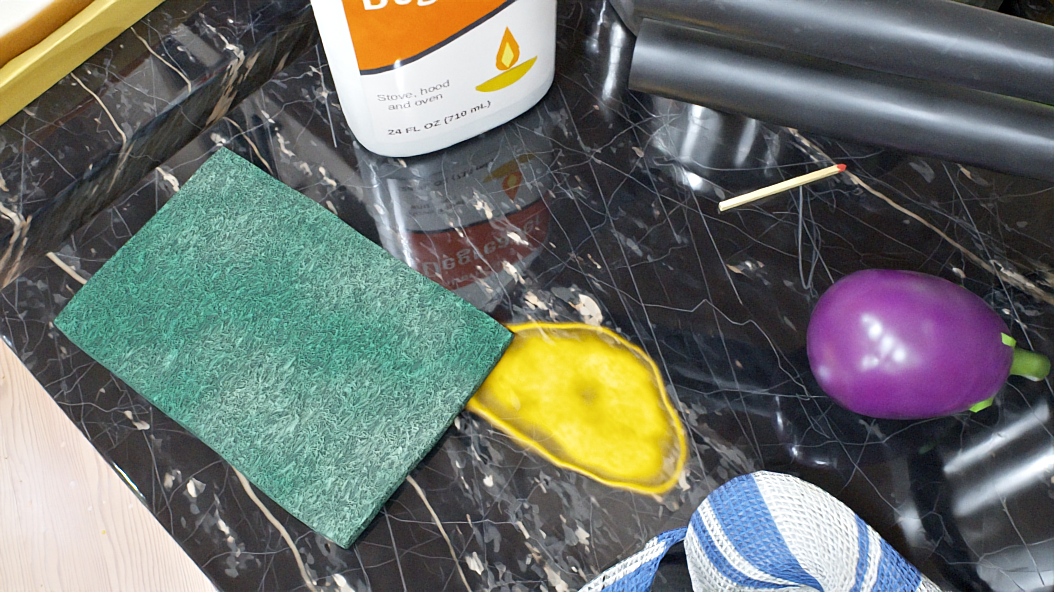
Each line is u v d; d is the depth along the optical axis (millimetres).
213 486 336
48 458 1281
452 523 329
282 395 341
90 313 356
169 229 371
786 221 381
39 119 407
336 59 347
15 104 405
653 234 379
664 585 319
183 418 338
